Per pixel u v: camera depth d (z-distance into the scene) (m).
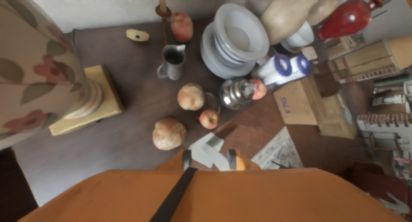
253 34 0.353
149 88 0.310
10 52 0.067
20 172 0.590
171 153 0.300
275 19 0.386
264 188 0.058
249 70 0.398
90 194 0.055
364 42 2.592
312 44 0.801
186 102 0.295
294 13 0.354
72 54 0.121
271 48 0.578
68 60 0.112
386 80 6.325
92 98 0.215
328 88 2.908
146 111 0.296
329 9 0.601
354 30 0.640
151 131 0.291
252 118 1.654
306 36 0.637
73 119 0.214
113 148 0.253
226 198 0.053
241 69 0.390
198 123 0.346
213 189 0.059
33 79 0.081
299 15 0.357
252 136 1.590
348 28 0.643
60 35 0.108
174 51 0.265
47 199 0.194
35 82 0.083
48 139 0.212
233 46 0.283
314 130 2.249
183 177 0.066
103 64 0.277
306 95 1.458
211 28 0.370
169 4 0.336
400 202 1.553
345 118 1.813
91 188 0.059
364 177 2.130
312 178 0.062
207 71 0.395
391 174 1.944
